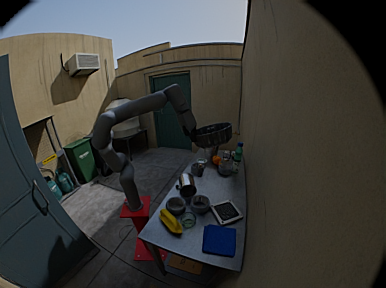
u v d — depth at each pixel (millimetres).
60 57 1312
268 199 405
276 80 322
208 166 1108
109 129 522
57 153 1813
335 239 73
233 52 2373
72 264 997
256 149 728
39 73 1131
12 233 469
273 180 388
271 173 419
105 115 481
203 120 2785
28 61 778
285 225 239
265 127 542
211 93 2327
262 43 353
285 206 264
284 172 305
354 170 56
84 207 1971
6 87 233
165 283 1074
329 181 111
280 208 292
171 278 1078
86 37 1479
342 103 57
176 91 479
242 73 1709
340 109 66
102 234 1537
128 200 886
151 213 1817
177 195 835
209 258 486
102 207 1960
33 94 1245
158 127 3507
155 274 1120
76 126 2427
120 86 3027
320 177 138
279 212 292
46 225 742
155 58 3387
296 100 209
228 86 2077
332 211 95
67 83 1793
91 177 2660
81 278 1015
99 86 2563
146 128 3322
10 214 464
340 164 85
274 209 332
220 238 547
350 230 50
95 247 1255
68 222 928
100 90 2643
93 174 2695
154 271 1148
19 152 476
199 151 1385
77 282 966
